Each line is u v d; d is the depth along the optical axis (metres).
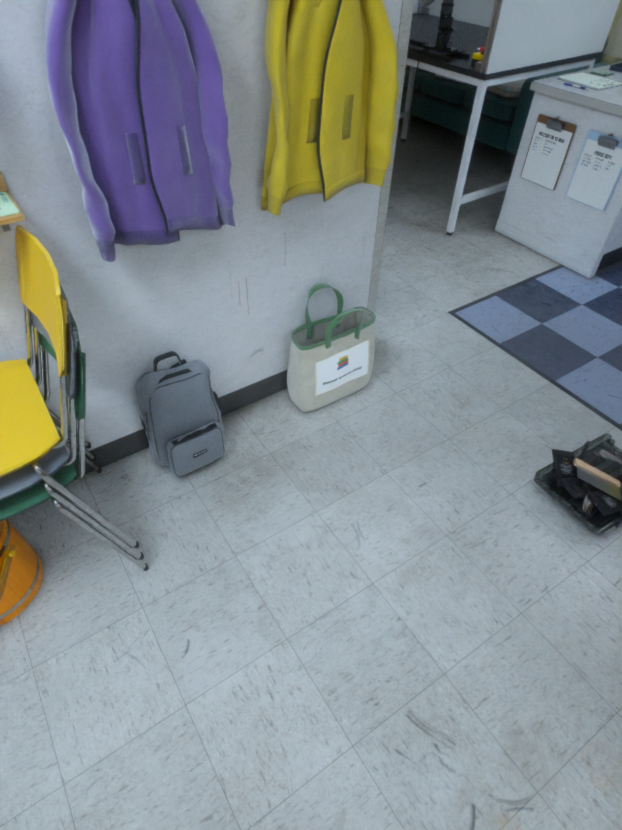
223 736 1.291
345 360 1.990
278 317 1.920
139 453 1.930
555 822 1.181
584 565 1.626
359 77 1.389
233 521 1.727
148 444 1.897
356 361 2.030
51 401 1.607
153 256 1.504
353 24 1.282
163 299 1.607
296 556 1.638
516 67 2.633
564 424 2.054
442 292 2.719
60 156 1.225
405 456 1.931
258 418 2.063
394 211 3.395
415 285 2.765
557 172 2.742
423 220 3.306
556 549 1.665
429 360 2.326
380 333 2.464
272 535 1.691
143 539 1.677
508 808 1.197
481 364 2.309
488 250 3.038
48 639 1.453
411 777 1.236
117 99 1.125
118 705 1.338
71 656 1.422
